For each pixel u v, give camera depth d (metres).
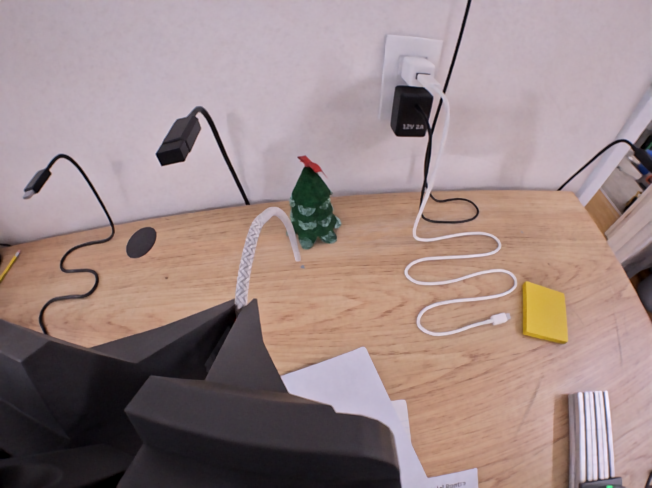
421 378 0.260
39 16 0.130
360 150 0.367
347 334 0.293
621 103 0.267
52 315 0.291
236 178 0.351
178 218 0.398
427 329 0.292
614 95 0.258
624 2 0.145
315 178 0.299
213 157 0.347
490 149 0.371
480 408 0.233
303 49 0.243
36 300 0.304
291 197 0.322
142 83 0.236
